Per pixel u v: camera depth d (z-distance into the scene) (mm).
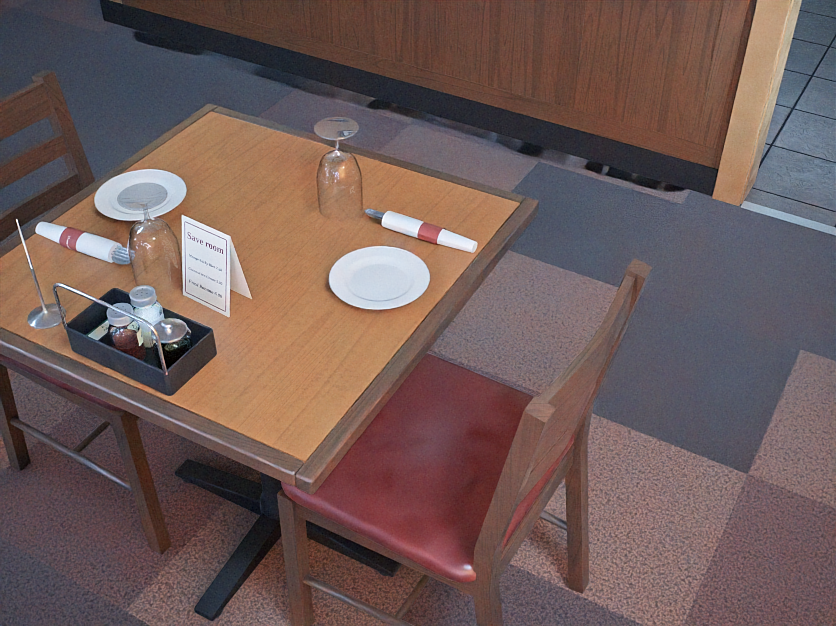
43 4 4284
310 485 1309
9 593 2031
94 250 1650
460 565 1555
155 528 2056
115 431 1883
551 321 2701
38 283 1614
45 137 3424
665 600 2034
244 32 3796
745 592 2049
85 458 2079
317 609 2011
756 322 2705
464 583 1600
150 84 3724
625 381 2525
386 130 3474
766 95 2880
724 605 2025
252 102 3622
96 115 3542
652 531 2167
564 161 3328
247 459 1347
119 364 1436
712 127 3041
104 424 2157
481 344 2627
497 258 1697
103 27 4106
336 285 1587
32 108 1976
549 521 1976
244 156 1917
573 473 1839
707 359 2590
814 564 2103
